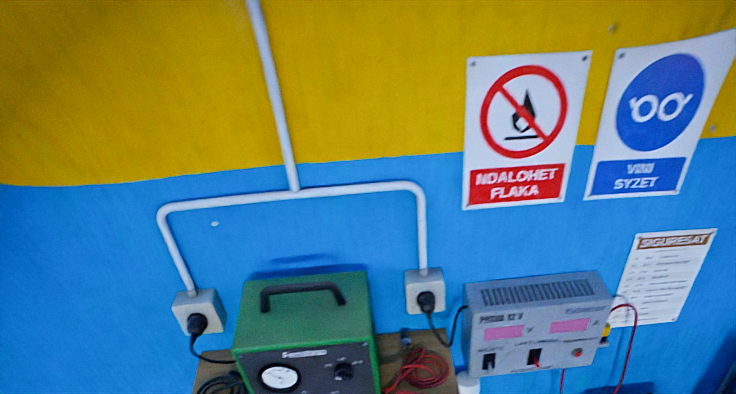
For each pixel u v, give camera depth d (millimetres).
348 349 849
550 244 1023
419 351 1108
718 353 1368
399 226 948
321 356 854
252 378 874
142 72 705
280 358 846
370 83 753
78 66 701
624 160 897
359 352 858
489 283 1063
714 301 1210
